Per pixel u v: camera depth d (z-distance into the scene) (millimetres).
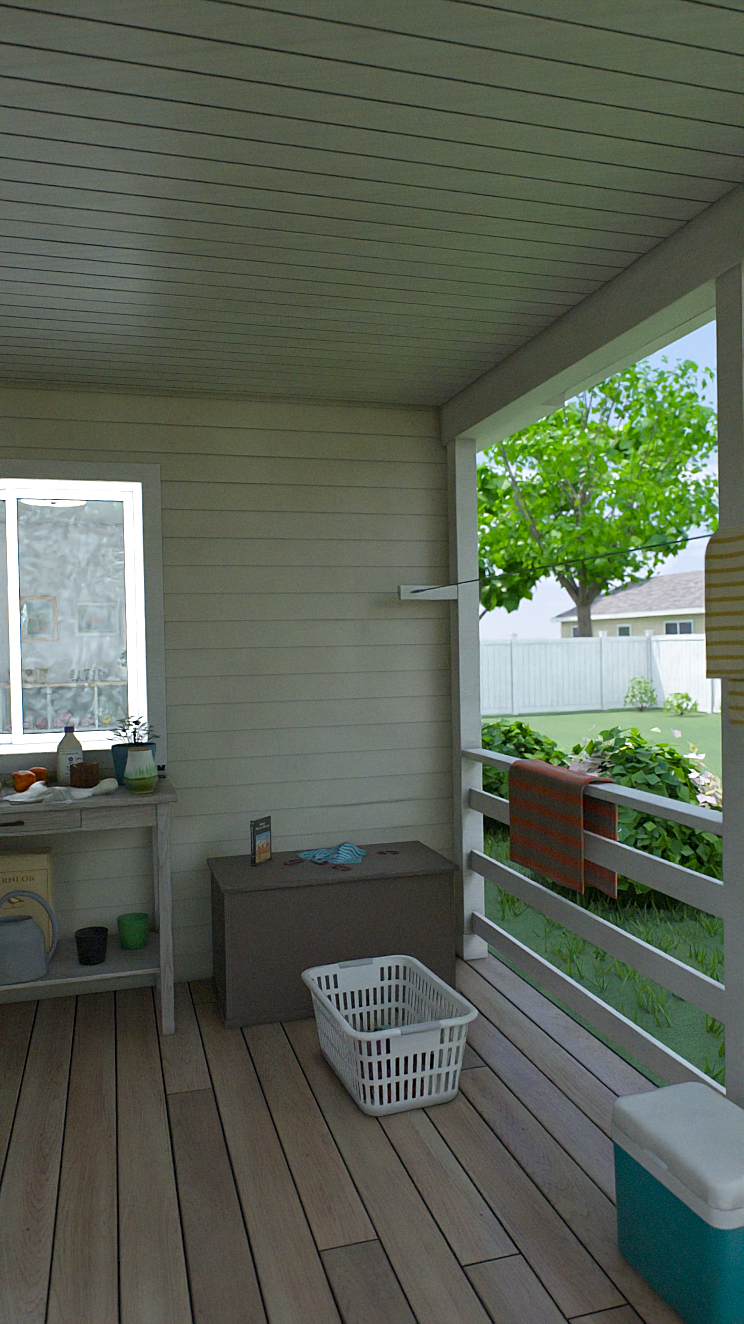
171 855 3726
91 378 3525
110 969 3226
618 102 1782
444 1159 2419
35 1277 1993
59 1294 1939
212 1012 3422
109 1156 2463
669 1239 1858
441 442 4022
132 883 3684
